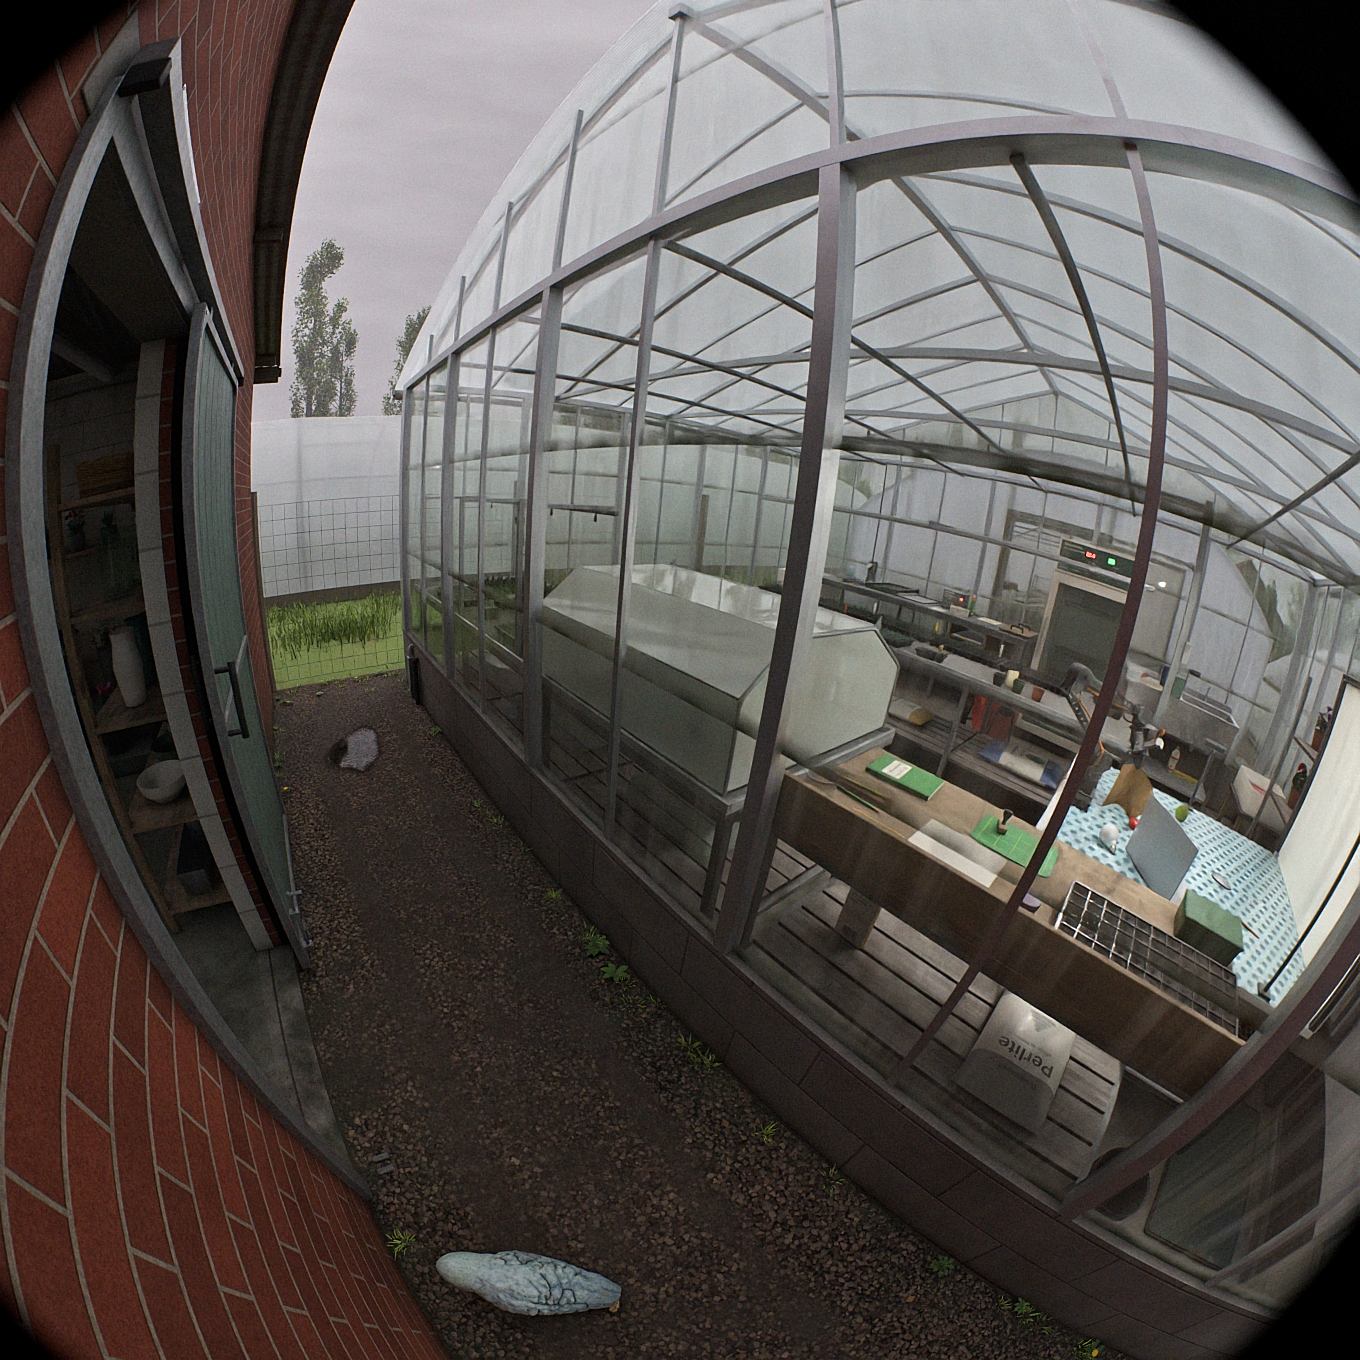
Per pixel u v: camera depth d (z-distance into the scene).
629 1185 1.026
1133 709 1.479
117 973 0.326
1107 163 0.273
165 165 0.220
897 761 1.489
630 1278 0.772
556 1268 0.712
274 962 1.490
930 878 0.887
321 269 29.106
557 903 2.046
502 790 2.500
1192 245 0.563
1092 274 1.268
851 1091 1.002
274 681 3.627
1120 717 2.383
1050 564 10.695
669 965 1.555
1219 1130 0.667
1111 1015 0.576
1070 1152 0.677
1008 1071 0.874
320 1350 0.196
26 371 0.164
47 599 0.287
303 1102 1.050
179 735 1.156
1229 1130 0.636
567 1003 1.599
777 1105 1.232
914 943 1.418
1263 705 5.059
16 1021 0.132
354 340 36.357
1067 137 0.266
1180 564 3.648
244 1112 0.494
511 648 2.457
